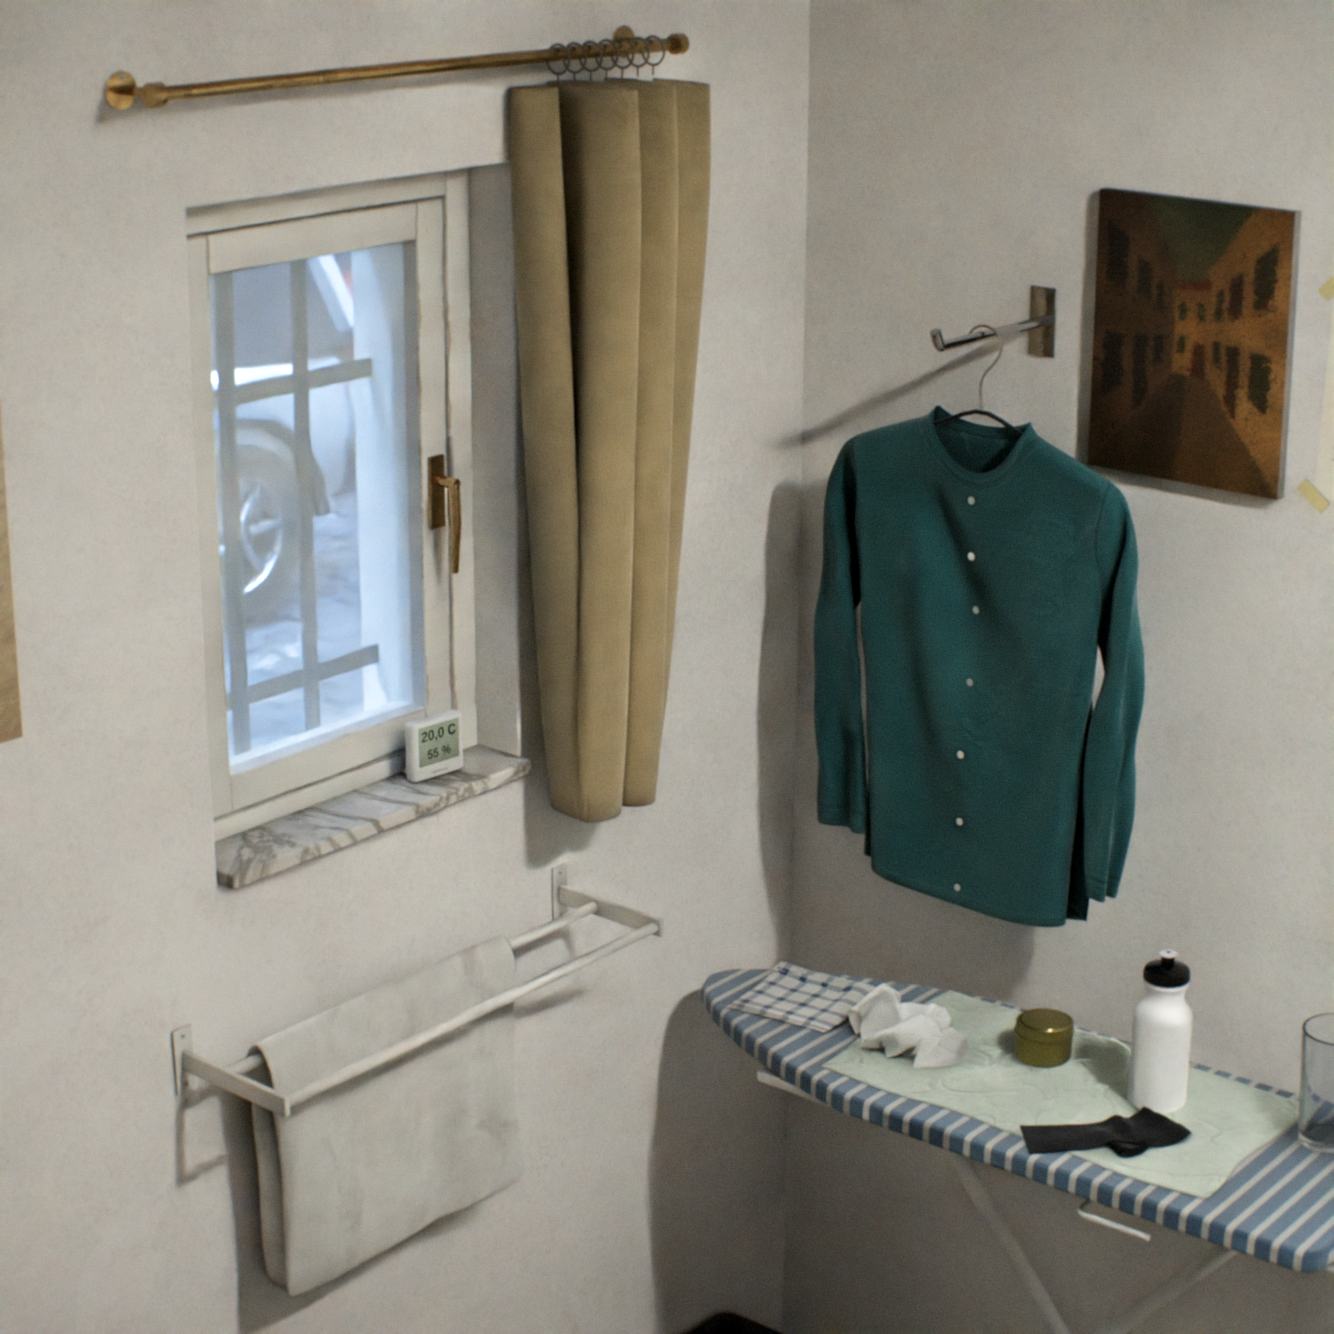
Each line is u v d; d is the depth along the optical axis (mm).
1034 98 3235
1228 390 3141
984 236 3330
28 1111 2718
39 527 2585
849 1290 3912
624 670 3142
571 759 3178
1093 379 3258
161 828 2797
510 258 3066
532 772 3277
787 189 3456
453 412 3136
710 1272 3829
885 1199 3822
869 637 3404
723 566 3509
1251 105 3049
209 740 2927
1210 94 3080
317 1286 3001
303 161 2768
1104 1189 3004
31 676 2614
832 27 3400
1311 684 3182
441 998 3087
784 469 3575
